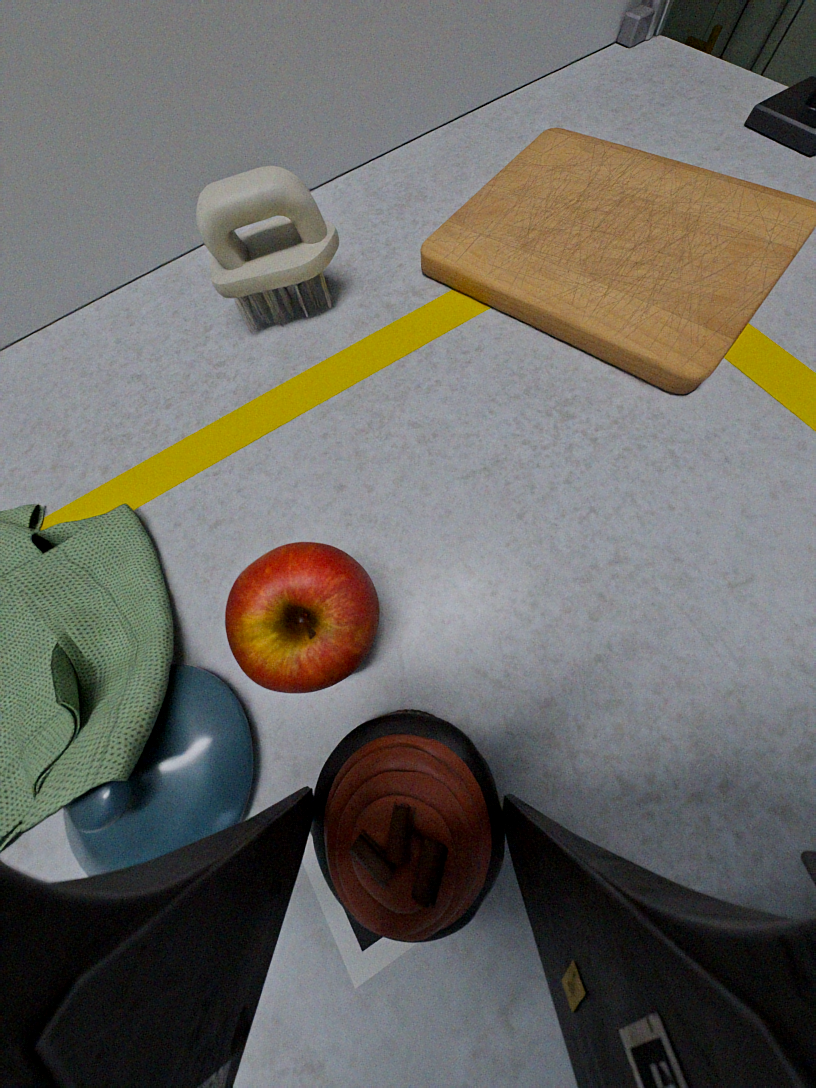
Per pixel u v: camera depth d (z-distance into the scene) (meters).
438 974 0.124
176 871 0.055
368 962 0.127
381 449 0.198
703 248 0.199
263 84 0.227
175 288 0.266
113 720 0.130
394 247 0.253
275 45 0.216
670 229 0.207
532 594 0.163
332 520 0.187
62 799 0.111
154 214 0.251
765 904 0.120
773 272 0.188
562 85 0.298
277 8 0.205
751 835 0.126
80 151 0.210
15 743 0.162
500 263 0.213
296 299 0.247
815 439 0.171
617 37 0.309
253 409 0.218
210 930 0.058
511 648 0.156
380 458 0.196
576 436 0.187
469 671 0.155
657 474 0.175
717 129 0.256
